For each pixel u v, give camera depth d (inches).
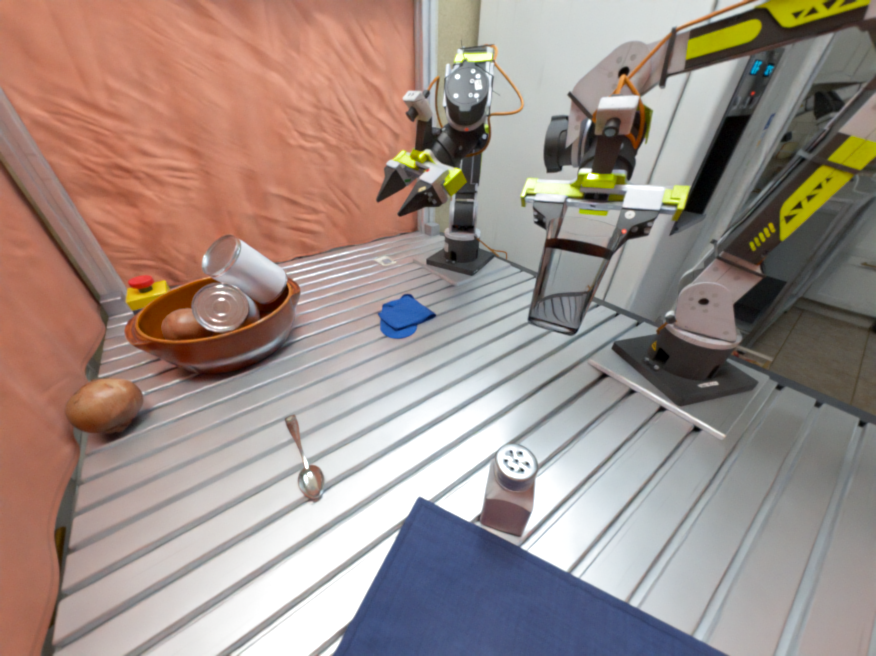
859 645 10.35
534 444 16.51
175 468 15.71
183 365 19.46
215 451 16.58
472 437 16.88
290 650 10.31
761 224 14.45
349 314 26.84
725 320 16.90
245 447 16.44
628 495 14.35
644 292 39.92
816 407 19.05
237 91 27.14
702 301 17.56
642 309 43.24
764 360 75.65
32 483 13.15
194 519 13.61
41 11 20.07
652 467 15.44
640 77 14.27
